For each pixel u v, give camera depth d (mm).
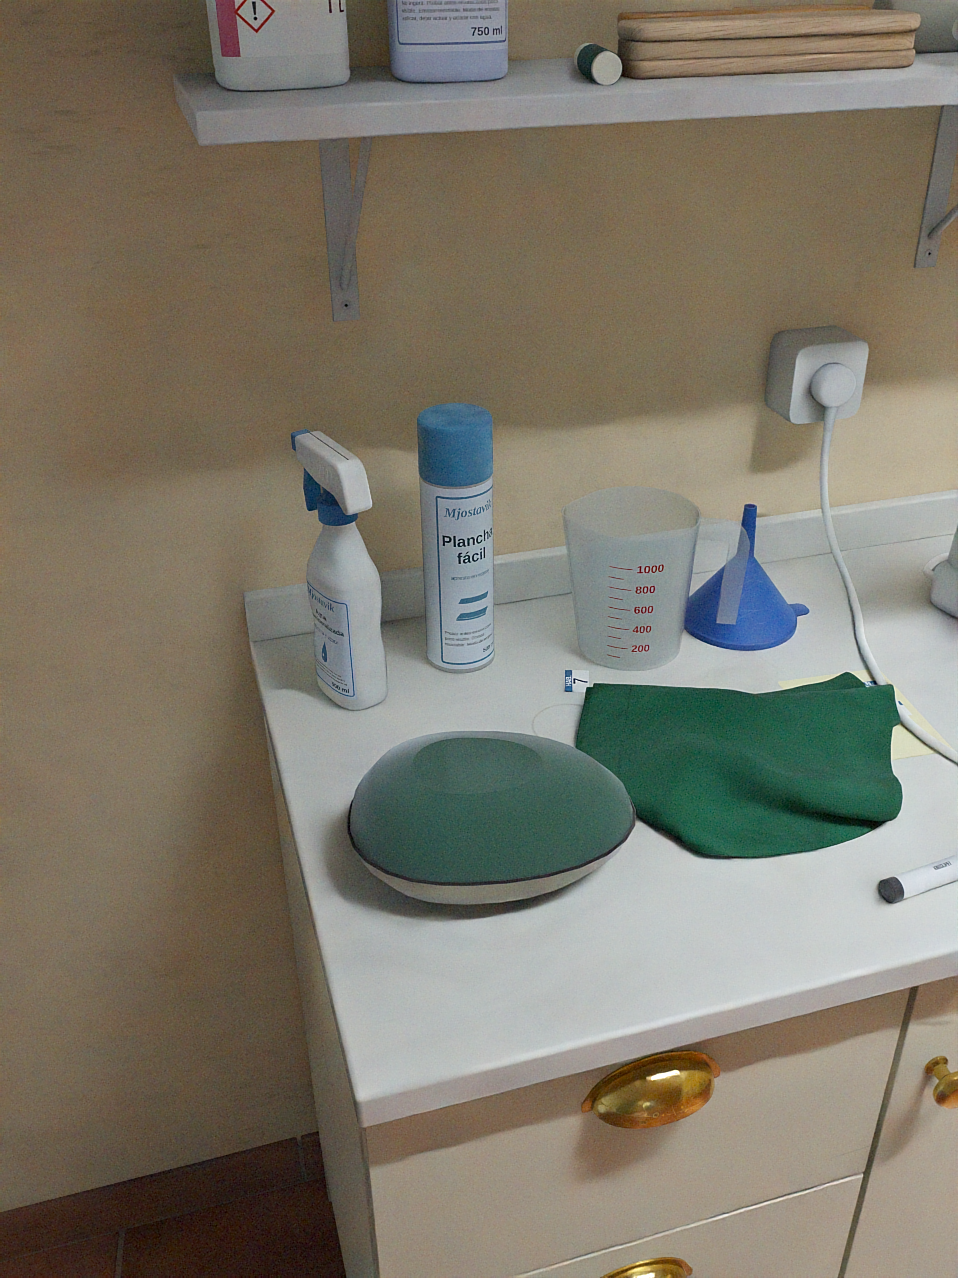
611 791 836
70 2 861
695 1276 969
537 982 778
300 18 783
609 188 1043
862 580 1244
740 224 1095
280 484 1094
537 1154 823
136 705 1167
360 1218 920
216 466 1068
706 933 814
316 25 789
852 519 1281
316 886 857
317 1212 1561
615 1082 799
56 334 972
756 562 1136
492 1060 725
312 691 1074
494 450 1139
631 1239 913
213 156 939
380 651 1031
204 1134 1504
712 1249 955
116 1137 1461
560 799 811
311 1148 1564
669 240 1083
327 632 1020
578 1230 885
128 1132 1463
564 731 1018
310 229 988
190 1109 1474
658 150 1039
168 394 1023
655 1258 936
